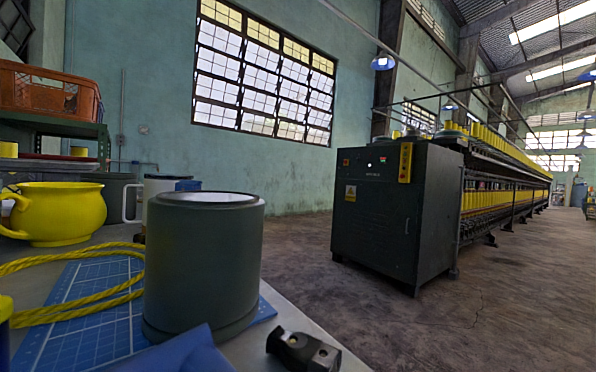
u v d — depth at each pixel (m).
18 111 1.078
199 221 0.165
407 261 1.832
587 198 7.649
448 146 2.268
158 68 3.262
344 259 2.544
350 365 0.167
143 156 3.215
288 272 2.125
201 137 3.694
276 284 1.886
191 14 3.488
